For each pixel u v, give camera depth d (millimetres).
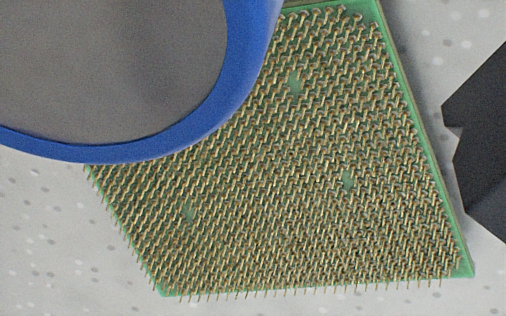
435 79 137
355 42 131
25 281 178
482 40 132
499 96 90
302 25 131
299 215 147
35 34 52
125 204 155
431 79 137
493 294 158
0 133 57
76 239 169
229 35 50
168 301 174
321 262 152
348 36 130
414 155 139
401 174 140
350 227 147
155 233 156
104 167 149
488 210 84
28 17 52
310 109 138
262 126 140
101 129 56
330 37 131
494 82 91
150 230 158
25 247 173
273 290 167
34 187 164
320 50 132
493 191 84
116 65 53
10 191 165
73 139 57
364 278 153
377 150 140
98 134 56
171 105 54
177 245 158
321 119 139
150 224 155
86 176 160
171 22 51
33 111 56
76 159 57
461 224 151
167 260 161
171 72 53
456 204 149
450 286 159
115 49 52
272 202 149
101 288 175
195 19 50
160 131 55
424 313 164
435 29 133
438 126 142
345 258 153
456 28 132
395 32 134
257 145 144
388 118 137
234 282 160
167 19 51
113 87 54
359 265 154
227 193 148
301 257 154
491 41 132
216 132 144
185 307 174
